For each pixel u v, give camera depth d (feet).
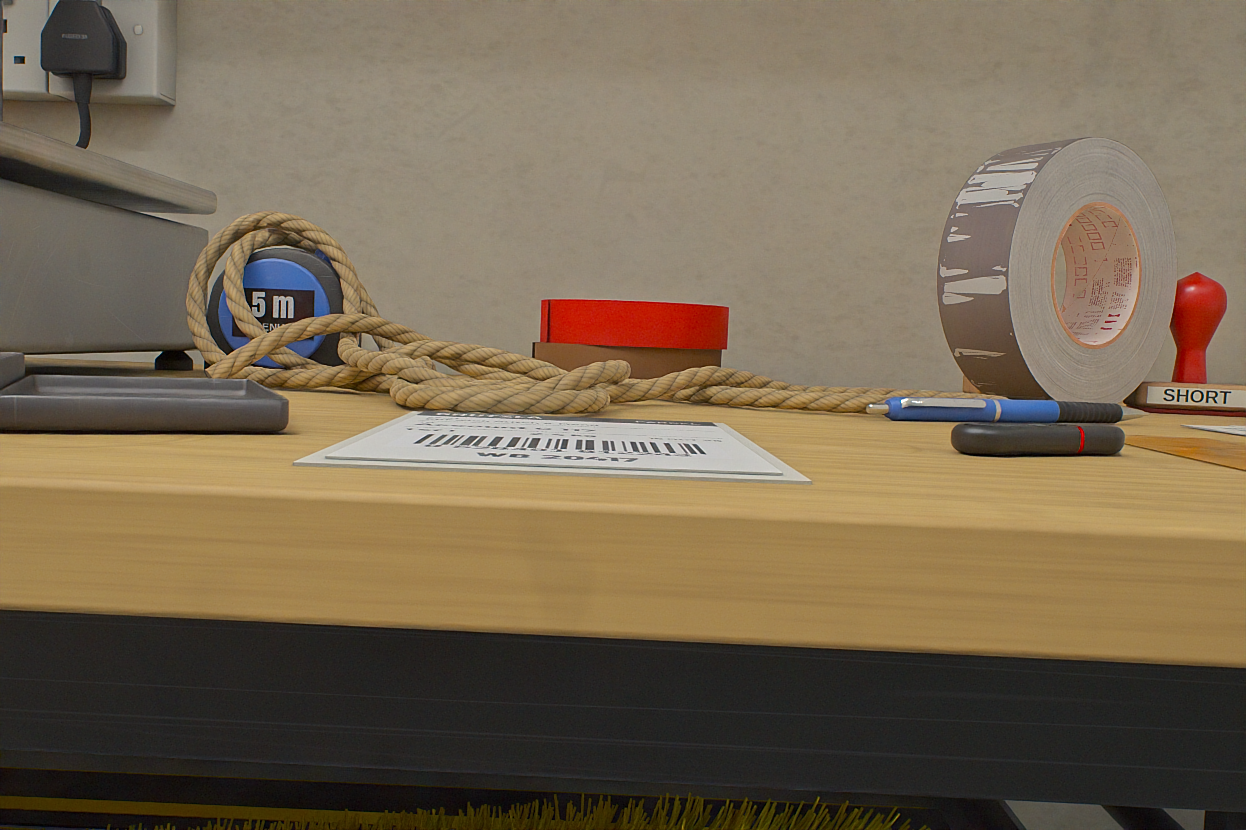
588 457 0.884
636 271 2.626
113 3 2.508
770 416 1.544
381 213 2.636
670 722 0.802
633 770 0.805
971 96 2.577
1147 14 2.553
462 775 2.223
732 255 2.617
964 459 1.041
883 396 1.607
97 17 2.438
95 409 0.952
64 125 2.647
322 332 1.712
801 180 2.601
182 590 0.691
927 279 2.606
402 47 2.610
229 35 2.621
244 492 0.687
